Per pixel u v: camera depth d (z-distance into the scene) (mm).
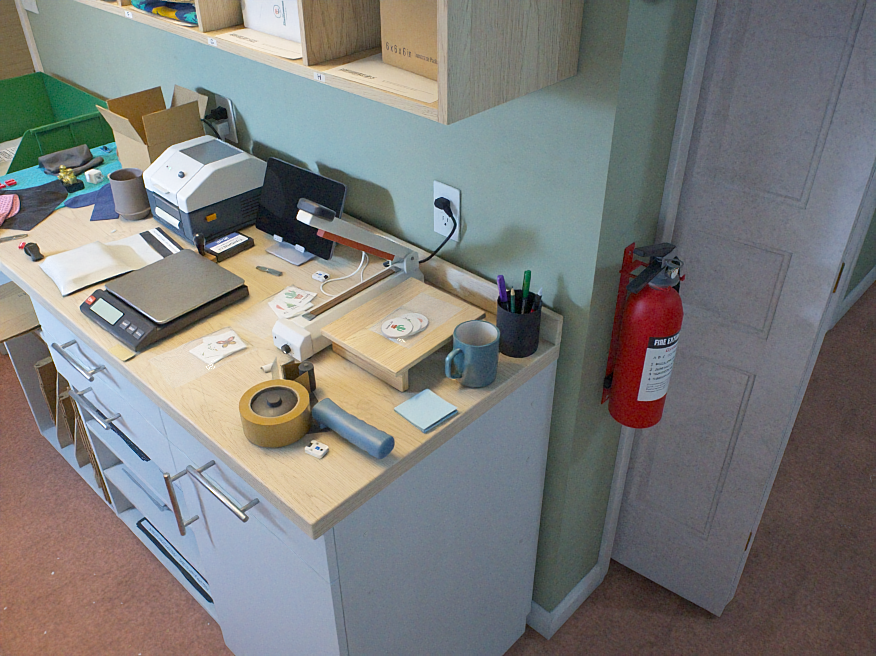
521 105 1311
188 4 1448
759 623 1989
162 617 2012
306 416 1238
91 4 1592
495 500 1531
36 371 2268
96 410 1994
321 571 1212
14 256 1733
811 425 2598
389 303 1459
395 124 1552
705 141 1431
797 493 2351
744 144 1388
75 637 1966
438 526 1398
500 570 1693
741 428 1672
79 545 2204
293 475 1181
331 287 1620
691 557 1944
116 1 1552
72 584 2097
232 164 1735
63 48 2508
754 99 1342
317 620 1325
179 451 1462
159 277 1579
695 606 2031
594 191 1281
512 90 1103
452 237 1569
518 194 1402
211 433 1258
